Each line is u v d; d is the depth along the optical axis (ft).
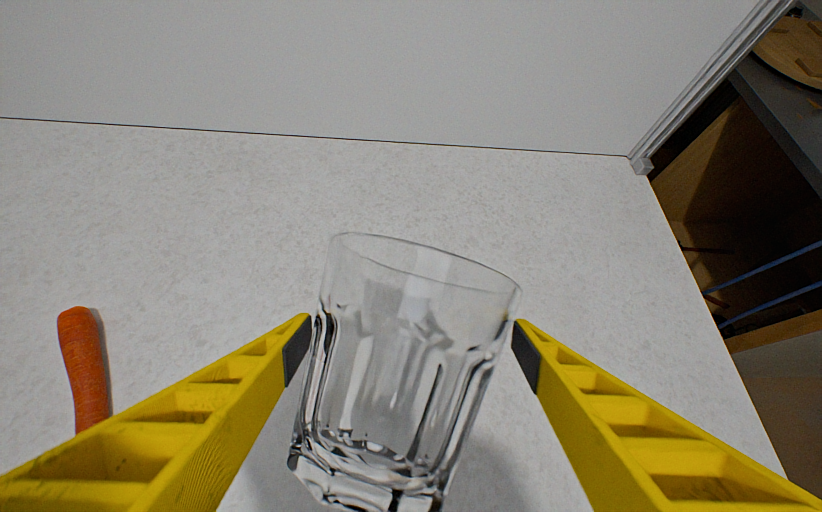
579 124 1.567
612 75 1.361
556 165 1.663
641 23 1.195
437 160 1.609
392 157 1.594
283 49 1.261
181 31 1.204
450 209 1.472
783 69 3.063
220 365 0.323
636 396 0.287
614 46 1.263
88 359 0.993
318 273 1.268
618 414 0.280
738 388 1.191
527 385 1.134
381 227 1.394
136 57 1.282
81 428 0.911
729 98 5.143
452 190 1.526
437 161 1.606
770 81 3.103
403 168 1.565
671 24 1.199
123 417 0.248
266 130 1.580
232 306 1.179
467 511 0.950
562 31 1.216
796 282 4.614
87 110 1.479
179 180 1.422
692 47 1.269
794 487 0.201
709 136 3.593
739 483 0.222
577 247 1.431
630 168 1.698
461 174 1.578
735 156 3.852
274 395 0.343
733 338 3.123
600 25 1.199
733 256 4.741
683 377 1.194
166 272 1.219
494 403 1.097
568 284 1.339
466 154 1.646
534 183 1.591
